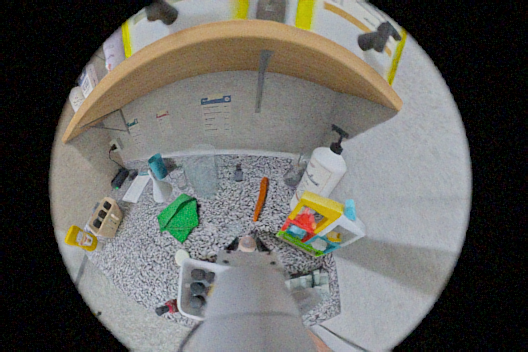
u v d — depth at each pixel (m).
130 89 0.072
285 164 0.464
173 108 0.260
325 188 0.229
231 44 0.056
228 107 0.298
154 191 0.291
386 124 0.107
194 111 0.290
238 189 0.396
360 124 0.182
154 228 0.240
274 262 0.104
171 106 0.251
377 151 0.146
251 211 0.343
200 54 0.067
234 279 0.062
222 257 0.108
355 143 0.214
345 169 0.196
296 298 0.071
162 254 0.196
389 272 0.070
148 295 0.095
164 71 0.080
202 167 0.457
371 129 0.151
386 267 0.081
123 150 0.311
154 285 0.124
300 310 0.060
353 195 0.229
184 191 0.361
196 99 0.258
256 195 0.386
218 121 0.332
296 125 0.353
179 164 0.434
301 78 0.218
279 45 0.057
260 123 0.350
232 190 0.390
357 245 0.181
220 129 0.356
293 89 0.255
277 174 0.467
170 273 0.168
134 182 0.341
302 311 0.060
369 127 0.156
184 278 0.152
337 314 0.113
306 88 0.247
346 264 0.194
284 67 0.144
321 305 0.145
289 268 0.231
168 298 0.116
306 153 0.442
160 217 0.261
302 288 0.178
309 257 0.251
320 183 0.227
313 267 0.230
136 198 0.288
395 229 0.092
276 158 0.442
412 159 0.066
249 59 0.113
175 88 0.207
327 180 0.213
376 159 0.152
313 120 0.332
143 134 0.294
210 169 0.452
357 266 0.155
